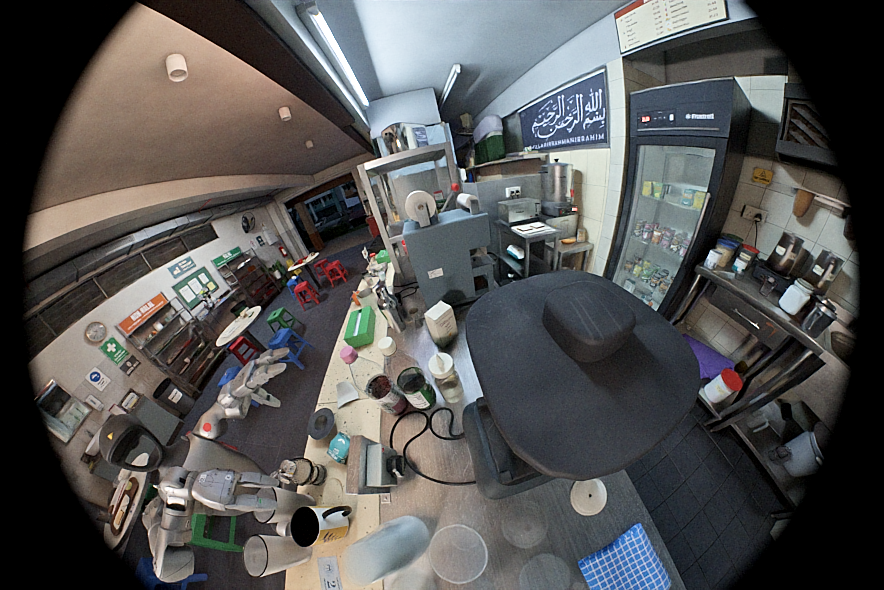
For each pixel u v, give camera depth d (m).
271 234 4.401
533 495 0.235
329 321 2.488
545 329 0.099
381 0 0.294
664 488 0.333
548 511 0.200
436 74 1.086
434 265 0.681
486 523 0.212
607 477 0.206
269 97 0.871
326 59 0.458
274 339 1.635
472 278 0.741
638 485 0.426
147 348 0.870
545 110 1.198
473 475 0.302
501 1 0.340
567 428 0.057
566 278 0.138
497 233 1.738
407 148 0.799
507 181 1.534
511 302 0.131
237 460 0.250
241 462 0.257
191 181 1.092
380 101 1.326
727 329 0.521
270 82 0.716
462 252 0.670
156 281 1.261
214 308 2.193
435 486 0.294
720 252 0.408
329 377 0.640
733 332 0.473
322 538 0.159
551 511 0.198
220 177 1.543
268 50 0.212
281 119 1.294
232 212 2.957
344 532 0.205
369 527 0.229
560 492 0.222
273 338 1.655
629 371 0.063
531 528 0.183
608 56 0.441
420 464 0.342
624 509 0.141
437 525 0.222
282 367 0.290
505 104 1.664
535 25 0.485
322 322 2.506
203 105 0.471
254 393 0.283
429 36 0.607
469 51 0.799
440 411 0.453
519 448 0.058
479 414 0.278
